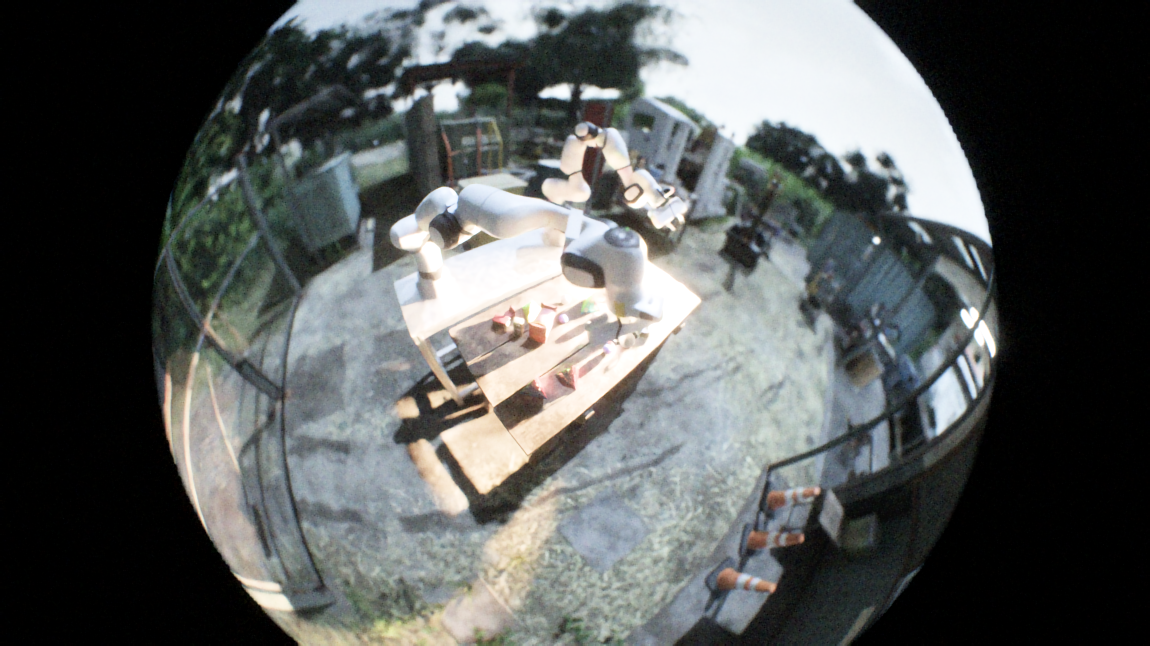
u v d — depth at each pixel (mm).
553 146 4413
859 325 2745
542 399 750
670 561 895
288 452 728
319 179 1372
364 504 801
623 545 972
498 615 574
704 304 2564
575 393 782
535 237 1368
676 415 1610
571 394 778
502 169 2779
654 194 898
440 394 1442
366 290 1915
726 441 1486
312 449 855
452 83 3048
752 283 3230
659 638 486
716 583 726
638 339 981
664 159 6330
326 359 1331
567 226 482
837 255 3309
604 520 1076
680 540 992
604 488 1220
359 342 1529
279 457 608
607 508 1129
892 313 1283
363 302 1809
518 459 1272
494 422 1400
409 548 730
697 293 2683
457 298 960
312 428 948
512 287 1061
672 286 1279
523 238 1344
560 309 1025
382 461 1030
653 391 1727
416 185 4092
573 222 492
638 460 1362
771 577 657
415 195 3666
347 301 1773
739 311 2624
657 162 6267
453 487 1068
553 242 1313
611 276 422
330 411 1092
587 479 1249
